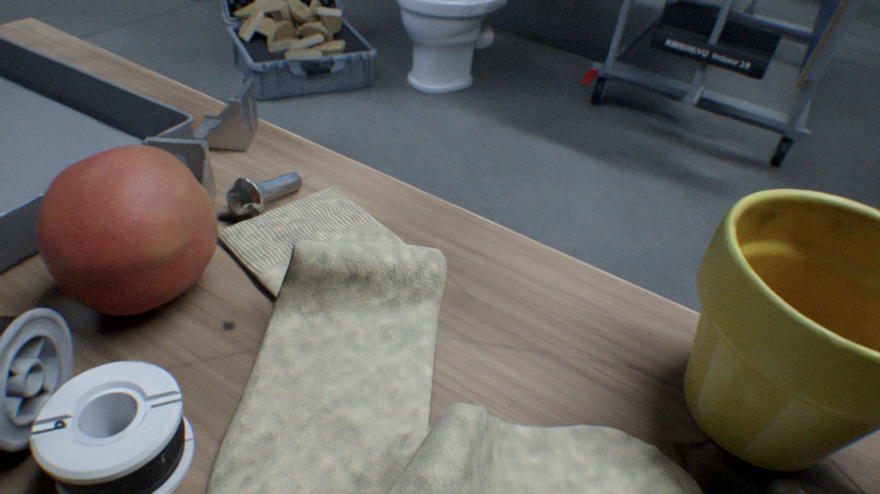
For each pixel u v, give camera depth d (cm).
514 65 285.7
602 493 23.6
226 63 255.8
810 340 19.9
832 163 241.1
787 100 286.6
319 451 24.2
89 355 27.4
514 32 320.5
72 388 22.2
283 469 23.5
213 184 36.9
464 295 33.0
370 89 250.4
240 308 30.6
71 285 25.5
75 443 20.6
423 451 20.7
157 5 299.3
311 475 23.4
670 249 185.6
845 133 264.5
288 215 35.8
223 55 261.7
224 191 38.1
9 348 21.6
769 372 21.5
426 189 197.5
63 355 25.2
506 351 30.2
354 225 35.7
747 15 321.3
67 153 38.9
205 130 42.6
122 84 47.7
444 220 38.1
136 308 27.1
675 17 212.4
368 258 29.3
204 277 32.0
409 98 247.6
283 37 235.2
